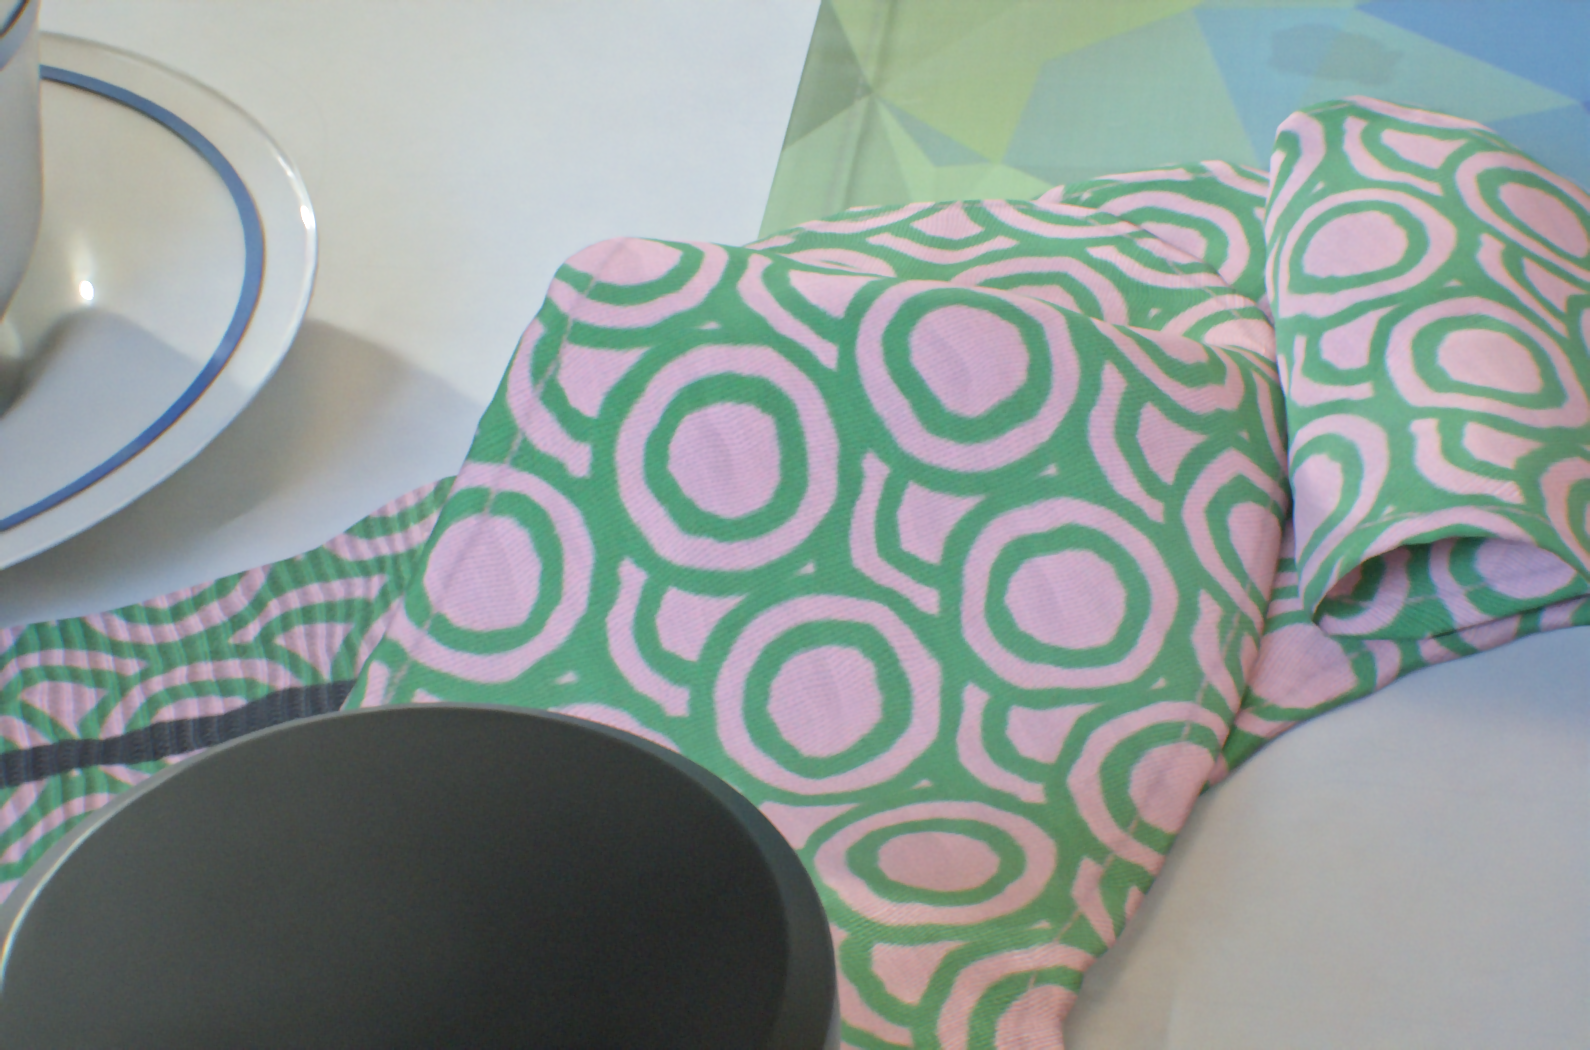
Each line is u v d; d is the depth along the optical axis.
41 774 0.438
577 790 0.315
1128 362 0.451
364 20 0.571
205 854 0.312
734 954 0.300
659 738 0.432
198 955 0.303
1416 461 0.440
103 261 0.499
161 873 0.310
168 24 0.573
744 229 0.524
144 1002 0.299
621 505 0.439
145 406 0.471
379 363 0.504
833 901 0.408
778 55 0.558
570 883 0.307
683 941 0.301
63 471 0.461
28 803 0.434
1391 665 0.446
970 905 0.406
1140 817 0.419
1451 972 0.410
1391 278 0.468
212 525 0.479
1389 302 0.465
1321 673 0.444
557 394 0.438
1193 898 0.420
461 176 0.537
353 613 0.456
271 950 0.303
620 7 0.570
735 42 0.561
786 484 0.440
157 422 0.466
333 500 0.482
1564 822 0.427
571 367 0.439
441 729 0.322
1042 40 0.554
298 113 0.552
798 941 0.302
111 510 0.451
